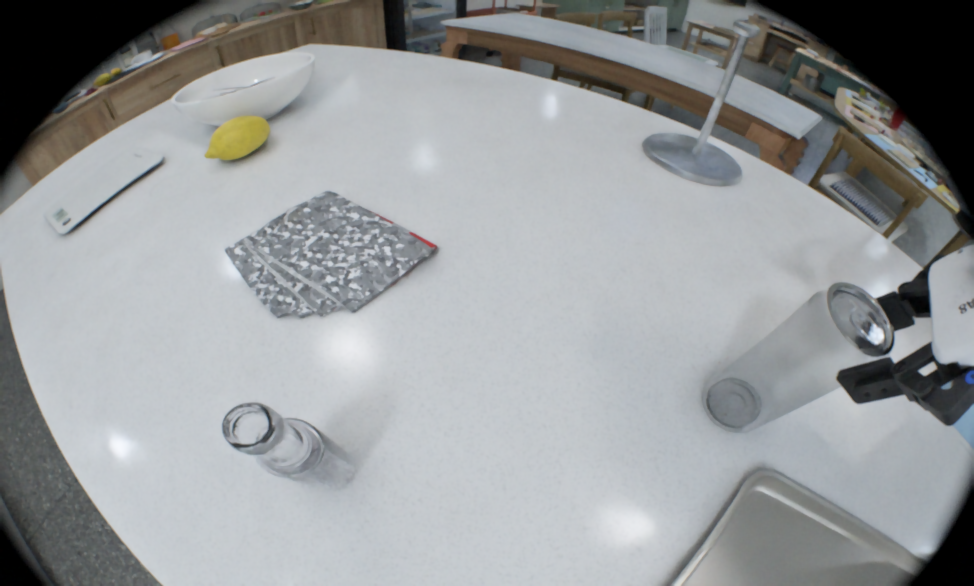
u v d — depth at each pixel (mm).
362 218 416
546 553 286
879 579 241
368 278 386
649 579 272
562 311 389
